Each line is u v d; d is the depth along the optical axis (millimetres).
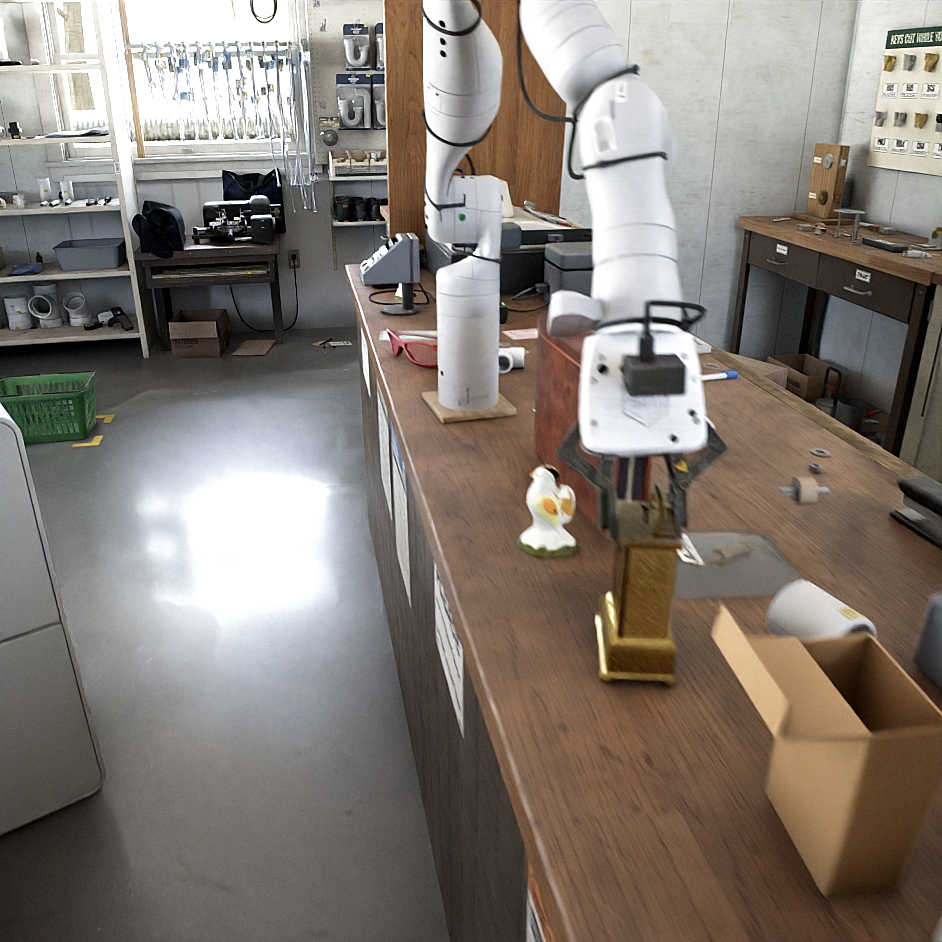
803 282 3085
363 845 1641
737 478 1046
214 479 3216
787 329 3779
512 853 752
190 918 1485
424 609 1297
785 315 3748
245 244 4527
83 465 3342
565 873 514
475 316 1183
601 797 571
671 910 488
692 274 3581
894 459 1097
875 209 3269
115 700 2036
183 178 4778
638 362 616
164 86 4360
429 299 1956
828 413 3164
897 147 3089
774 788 557
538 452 1098
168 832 1665
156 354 4776
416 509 1291
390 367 1471
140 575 2572
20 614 1518
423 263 2314
